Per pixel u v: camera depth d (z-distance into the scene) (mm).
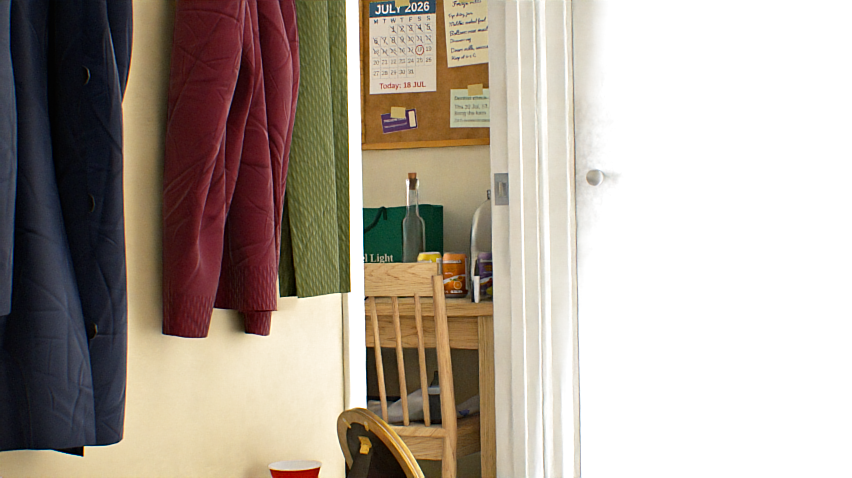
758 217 3150
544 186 3318
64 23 1719
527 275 3325
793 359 3123
